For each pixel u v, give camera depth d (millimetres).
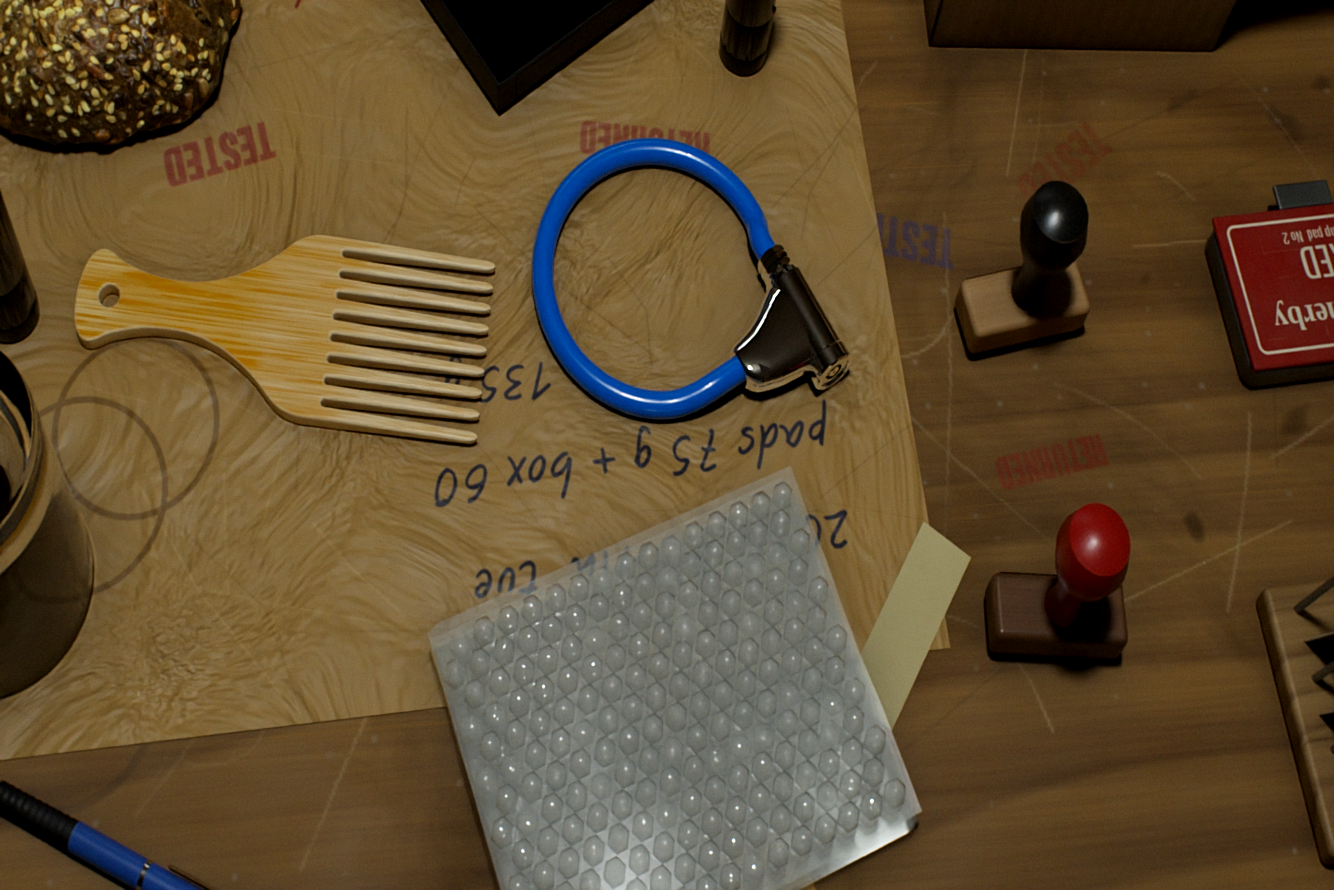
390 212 786
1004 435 774
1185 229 826
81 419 733
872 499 755
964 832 704
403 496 734
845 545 746
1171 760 724
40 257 760
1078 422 780
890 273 800
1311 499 777
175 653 699
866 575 741
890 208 814
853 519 751
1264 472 780
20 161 777
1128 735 726
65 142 783
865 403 773
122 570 710
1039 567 751
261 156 791
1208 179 838
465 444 746
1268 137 851
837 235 805
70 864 665
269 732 691
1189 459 779
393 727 697
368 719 697
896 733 717
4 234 698
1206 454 781
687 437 758
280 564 718
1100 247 817
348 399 741
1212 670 741
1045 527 759
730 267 793
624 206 799
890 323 790
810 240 802
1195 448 781
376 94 809
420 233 783
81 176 778
